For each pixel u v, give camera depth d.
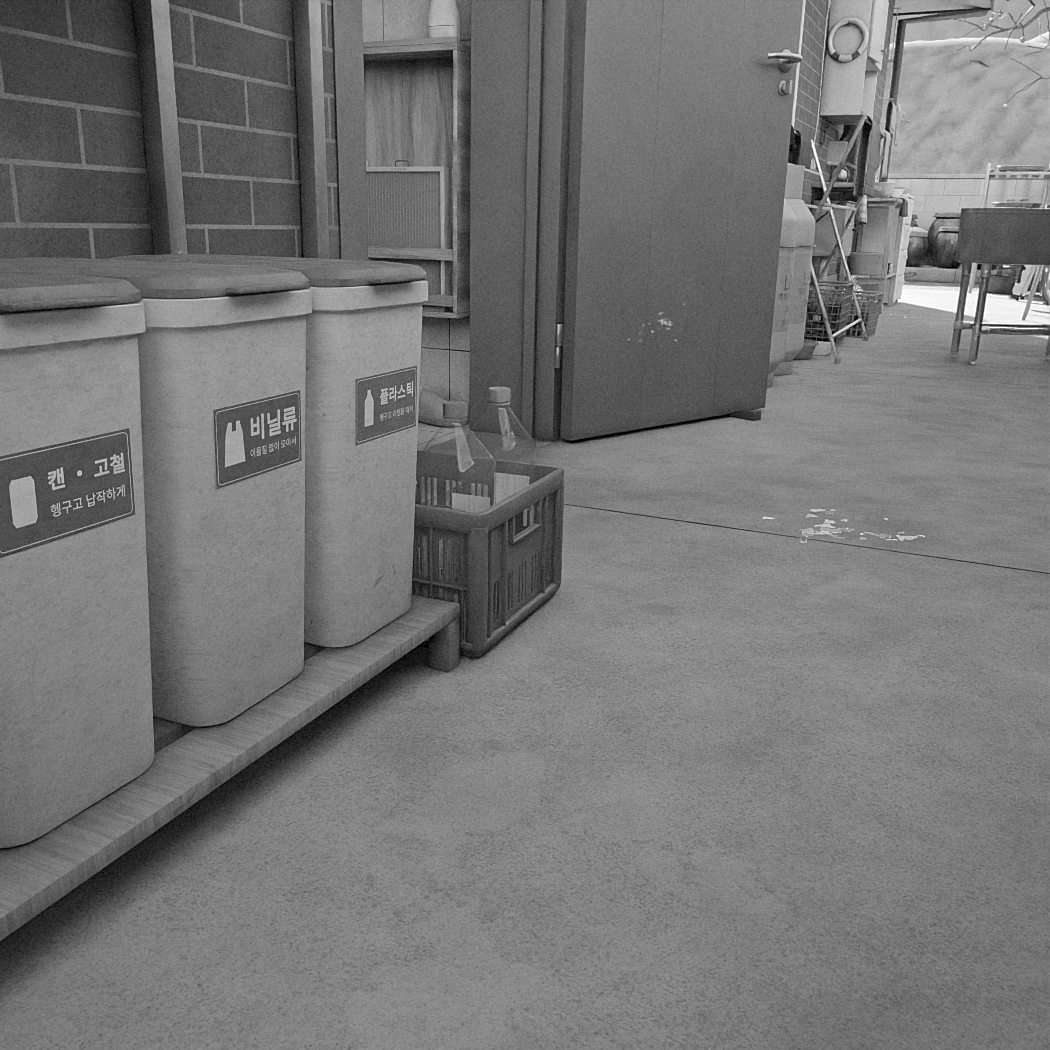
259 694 0.987
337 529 1.071
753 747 1.096
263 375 0.908
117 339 0.749
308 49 1.466
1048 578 1.655
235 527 0.908
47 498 0.716
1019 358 4.562
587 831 0.938
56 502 0.724
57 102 1.130
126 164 1.231
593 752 1.078
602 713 1.165
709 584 1.593
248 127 1.417
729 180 2.740
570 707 1.178
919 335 5.475
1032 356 4.647
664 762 1.062
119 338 0.750
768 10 2.683
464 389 2.832
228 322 0.844
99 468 0.754
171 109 1.240
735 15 2.602
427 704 1.177
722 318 2.860
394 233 2.694
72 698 0.771
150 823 0.803
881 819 0.967
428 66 2.622
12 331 0.661
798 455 2.513
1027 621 1.469
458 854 0.900
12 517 0.692
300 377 0.960
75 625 0.761
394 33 2.643
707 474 2.300
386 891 0.848
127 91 1.217
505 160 2.462
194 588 0.890
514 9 2.357
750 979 0.758
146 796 0.828
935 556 1.754
